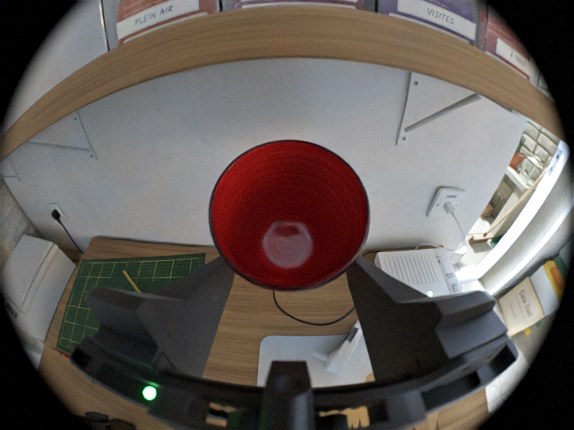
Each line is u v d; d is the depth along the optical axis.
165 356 0.053
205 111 0.292
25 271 0.351
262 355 0.324
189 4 0.094
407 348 0.055
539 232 0.571
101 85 0.065
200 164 0.360
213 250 0.503
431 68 0.059
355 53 0.061
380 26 0.052
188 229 0.488
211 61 0.065
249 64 0.243
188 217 0.458
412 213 0.420
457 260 1.020
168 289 0.075
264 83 0.262
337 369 0.268
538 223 0.583
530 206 0.636
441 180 0.353
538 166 0.764
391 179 0.363
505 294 0.916
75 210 0.469
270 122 0.305
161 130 0.311
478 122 0.254
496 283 0.893
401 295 0.070
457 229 0.453
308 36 0.058
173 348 0.059
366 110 0.280
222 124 0.307
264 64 0.243
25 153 0.303
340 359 0.275
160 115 0.291
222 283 0.102
